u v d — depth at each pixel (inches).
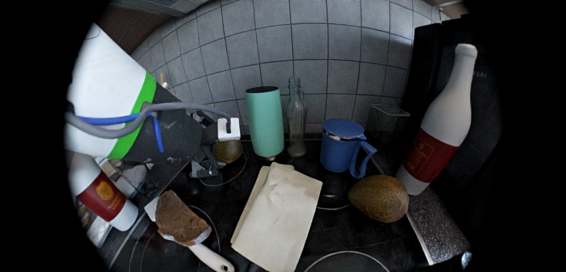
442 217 3.45
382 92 11.72
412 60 6.98
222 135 6.42
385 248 3.73
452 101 2.85
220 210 6.88
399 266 2.63
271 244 4.69
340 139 7.43
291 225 5.64
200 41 10.09
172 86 13.28
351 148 7.68
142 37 7.78
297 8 8.21
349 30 8.80
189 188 8.40
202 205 7.09
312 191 7.67
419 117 7.49
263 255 4.22
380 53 9.40
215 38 10.03
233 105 14.54
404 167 6.55
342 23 8.52
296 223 5.77
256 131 9.39
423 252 2.52
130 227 3.86
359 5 7.07
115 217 2.90
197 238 4.27
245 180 9.39
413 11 5.50
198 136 6.02
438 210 4.00
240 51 10.93
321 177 9.12
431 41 4.28
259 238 4.86
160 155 3.55
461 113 2.45
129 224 3.84
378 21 7.54
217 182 9.18
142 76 2.25
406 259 2.74
